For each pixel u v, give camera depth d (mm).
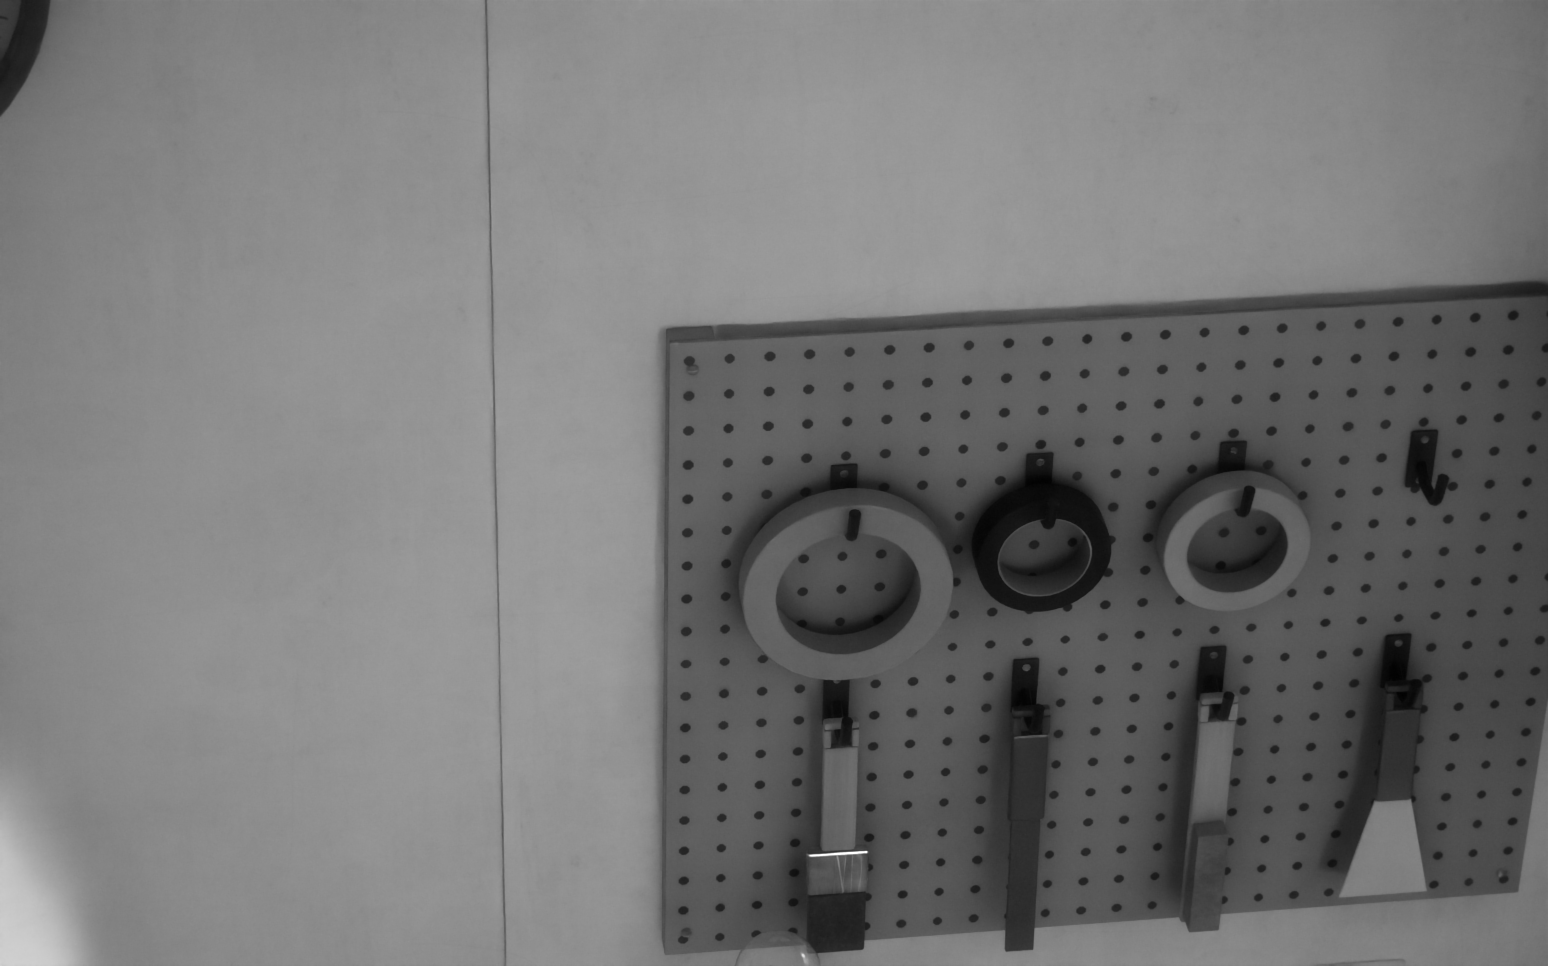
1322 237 2612
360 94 2460
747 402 2595
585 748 2753
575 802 2777
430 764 2743
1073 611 2722
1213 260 2610
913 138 2530
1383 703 2770
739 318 2584
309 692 2696
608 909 2833
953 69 2508
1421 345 2643
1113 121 2544
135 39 2420
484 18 2445
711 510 2636
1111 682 2759
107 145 2455
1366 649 2774
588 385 2596
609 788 2775
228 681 2682
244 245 2506
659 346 2587
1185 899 2835
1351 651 2773
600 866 2811
